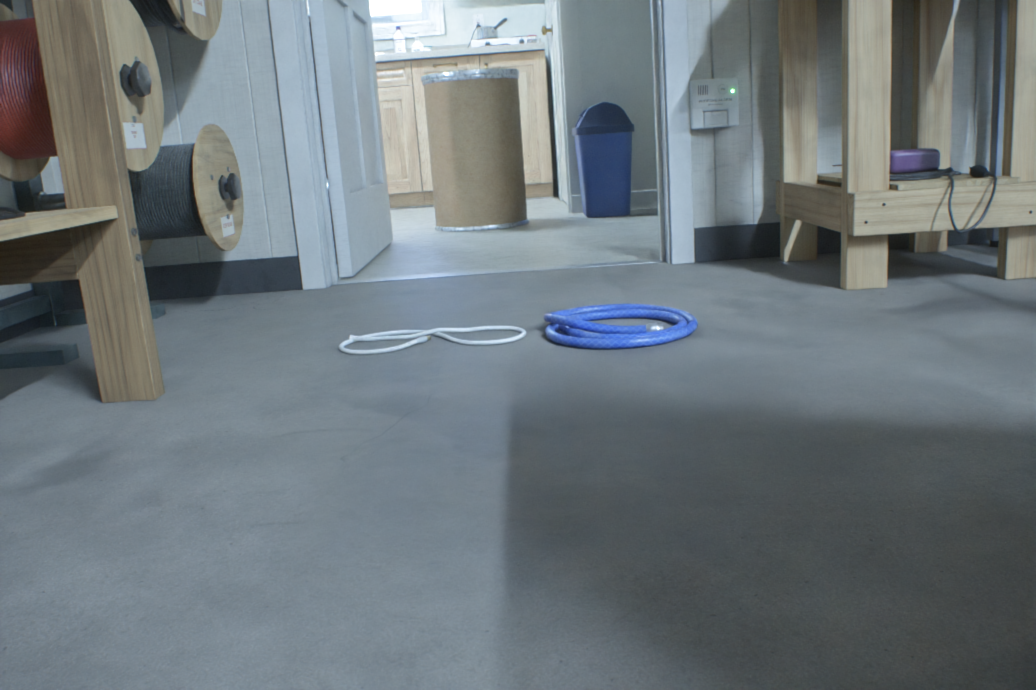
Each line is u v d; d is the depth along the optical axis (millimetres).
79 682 607
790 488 856
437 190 3684
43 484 1009
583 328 1545
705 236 2333
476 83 3491
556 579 712
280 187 2304
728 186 2307
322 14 2319
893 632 601
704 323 1608
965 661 561
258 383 1405
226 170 2064
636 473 923
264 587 731
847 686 547
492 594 696
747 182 2304
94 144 1257
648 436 1033
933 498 808
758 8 2201
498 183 3604
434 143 3631
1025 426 971
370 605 691
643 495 866
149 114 1643
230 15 2201
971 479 842
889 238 2335
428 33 5506
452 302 2006
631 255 2568
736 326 1566
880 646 586
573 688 568
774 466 914
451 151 3574
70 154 1260
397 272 2561
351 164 2665
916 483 844
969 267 1994
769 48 2224
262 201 2312
